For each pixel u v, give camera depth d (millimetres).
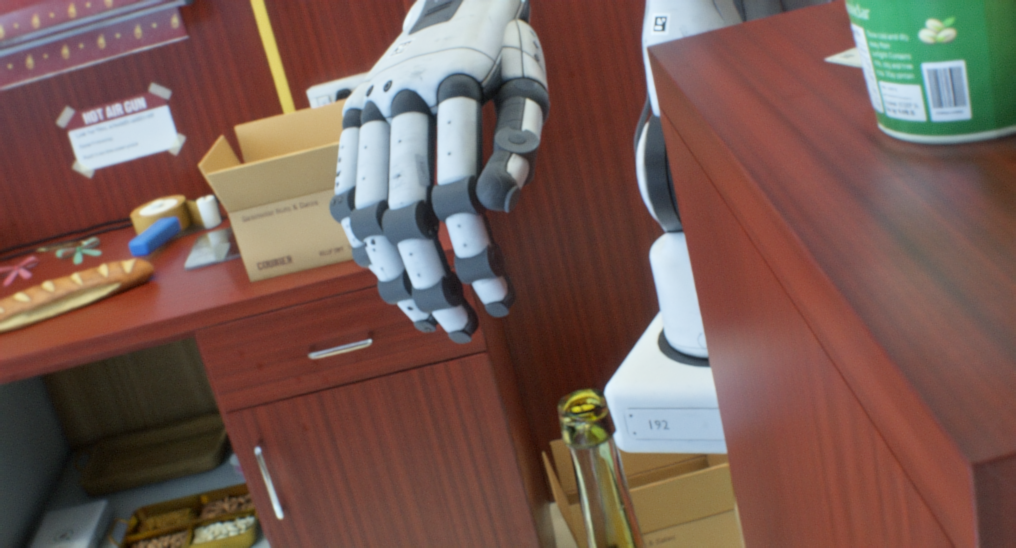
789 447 663
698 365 1312
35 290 2227
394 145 749
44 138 2642
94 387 2852
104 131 2644
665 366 1331
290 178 2063
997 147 553
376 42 2610
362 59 2621
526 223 2779
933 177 539
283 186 2075
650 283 2840
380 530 2241
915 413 389
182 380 2856
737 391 830
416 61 765
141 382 2853
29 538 2567
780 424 676
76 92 2613
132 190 2691
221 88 2626
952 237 480
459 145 727
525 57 772
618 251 2811
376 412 2162
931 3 540
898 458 425
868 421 459
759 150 623
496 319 2628
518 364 2891
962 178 531
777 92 704
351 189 784
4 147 2644
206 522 2412
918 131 576
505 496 2229
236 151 2673
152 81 2614
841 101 664
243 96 2634
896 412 414
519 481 2221
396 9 2589
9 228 2705
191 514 2467
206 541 2319
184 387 2862
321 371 2132
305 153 2024
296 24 2589
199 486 2606
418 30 800
